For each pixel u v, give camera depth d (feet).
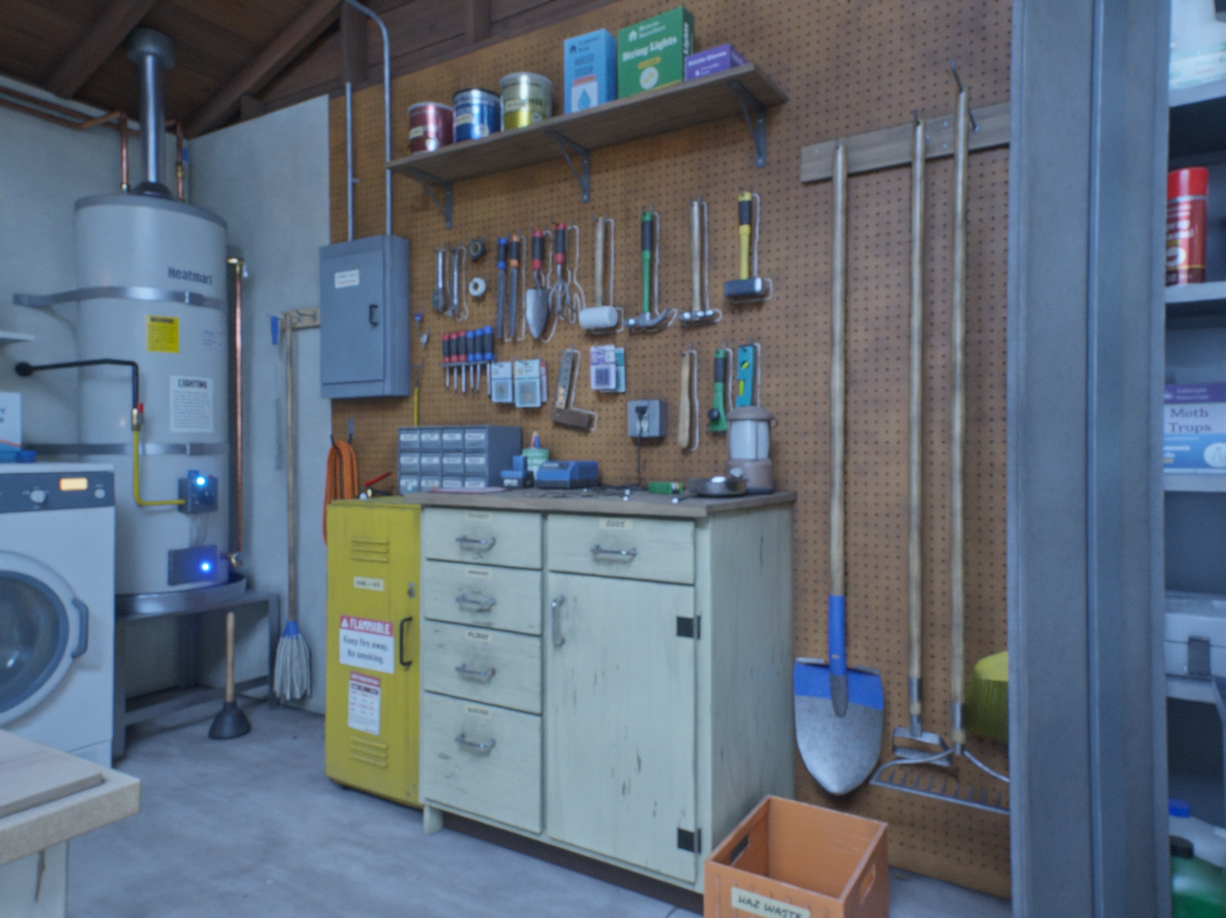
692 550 5.514
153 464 9.445
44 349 10.102
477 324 8.789
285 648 10.040
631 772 5.773
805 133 6.839
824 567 6.758
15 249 9.862
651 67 7.165
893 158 6.398
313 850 6.776
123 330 9.359
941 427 6.270
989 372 6.092
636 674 5.749
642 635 5.721
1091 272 3.900
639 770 5.738
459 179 8.839
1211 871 4.551
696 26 7.378
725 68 6.478
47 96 10.168
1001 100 6.056
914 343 6.015
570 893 6.095
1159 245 4.286
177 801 7.756
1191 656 4.475
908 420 6.405
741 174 7.145
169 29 10.062
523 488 7.483
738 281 6.918
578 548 6.013
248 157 10.907
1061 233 3.767
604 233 7.767
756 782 6.196
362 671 7.604
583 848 6.072
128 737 9.483
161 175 10.089
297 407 10.409
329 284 9.554
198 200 11.518
